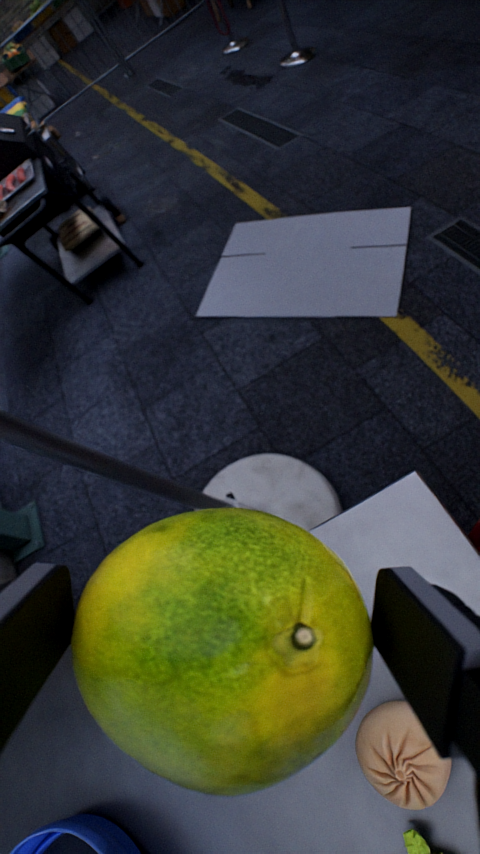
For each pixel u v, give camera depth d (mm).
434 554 285
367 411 1385
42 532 1776
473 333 1330
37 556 1729
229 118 2806
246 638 66
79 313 2388
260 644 66
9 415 548
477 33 2054
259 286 1837
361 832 224
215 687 61
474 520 1095
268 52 3176
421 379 1347
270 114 2577
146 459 1697
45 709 356
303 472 1310
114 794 295
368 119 2101
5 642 59
